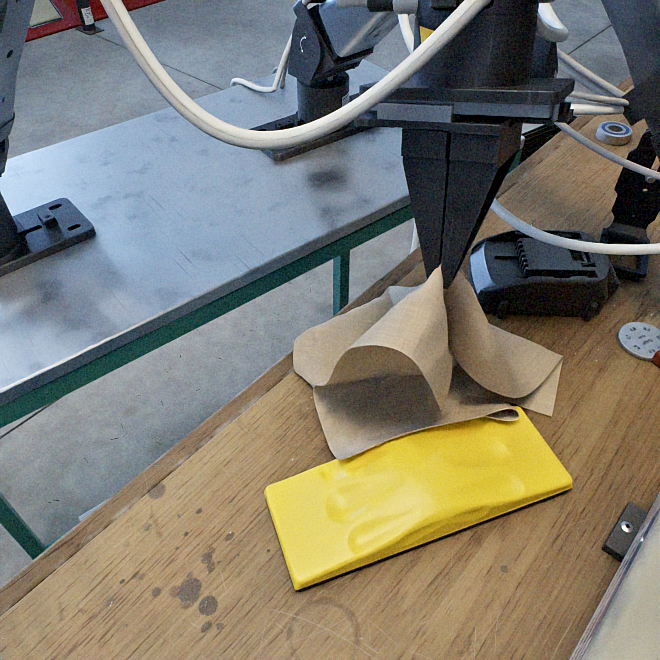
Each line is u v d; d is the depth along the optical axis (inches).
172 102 11.73
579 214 24.63
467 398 17.80
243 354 66.50
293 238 23.57
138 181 26.53
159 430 59.50
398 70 11.16
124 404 61.78
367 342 13.37
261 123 30.21
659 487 15.95
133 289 21.53
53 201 24.79
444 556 14.68
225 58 123.81
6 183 26.48
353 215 24.62
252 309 71.52
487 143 11.74
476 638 13.38
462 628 13.53
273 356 66.26
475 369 16.04
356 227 24.75
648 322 20.25
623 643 10.77
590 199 25.38
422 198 12.92
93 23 134.18
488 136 11.67
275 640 13.38
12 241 22.11
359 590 14.13
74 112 107.39
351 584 14.23
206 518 15.42
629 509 15.18
